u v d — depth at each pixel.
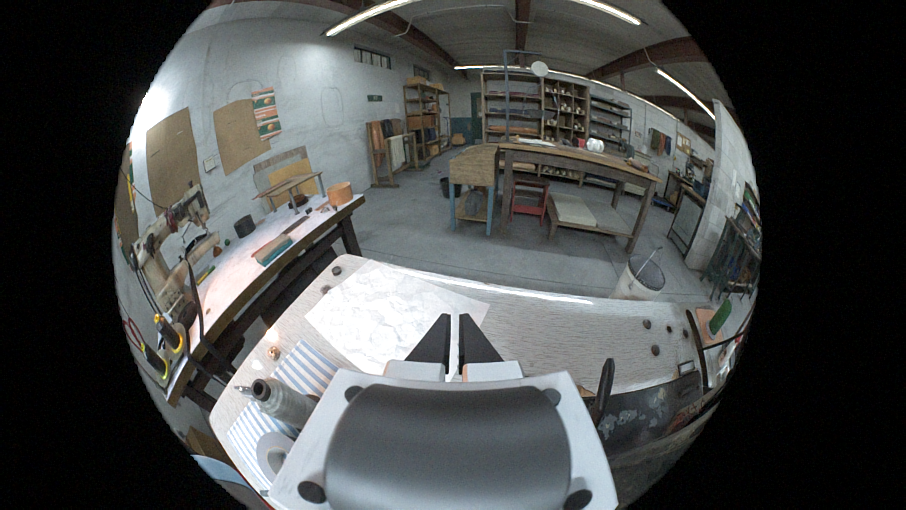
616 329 0.242
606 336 0.238
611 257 1.459
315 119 2.043
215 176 0.999
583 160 1.290
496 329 0.299
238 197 1.322
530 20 1.608
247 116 1.136
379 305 0.355
